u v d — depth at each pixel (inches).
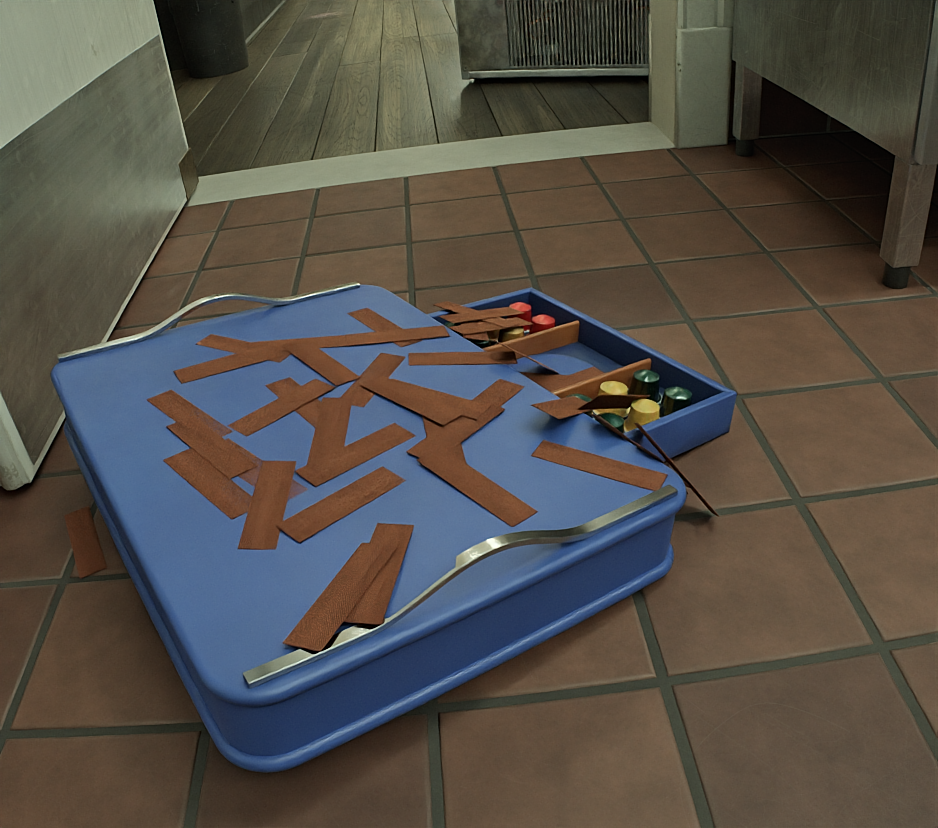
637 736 20.06
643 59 75.19
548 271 42.38
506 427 26.02
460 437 25.34
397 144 64.40
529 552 20.85
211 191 59.84
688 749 19.59
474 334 32.21
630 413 28.63
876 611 22.10
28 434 31.51
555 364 33.09
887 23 33.03
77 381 28.87
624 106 66.93
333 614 18.57
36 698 23.06
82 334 37.75
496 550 19.37
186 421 26.30
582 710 20.93
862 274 38.56
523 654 22.70
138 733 21.84
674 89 55.03
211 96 89.87
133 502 22.63
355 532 21.51
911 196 34.22
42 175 34.90
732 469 28.01
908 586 22.64
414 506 22.47
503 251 45.08
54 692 23.20
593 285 40.54
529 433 25.71
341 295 35.46
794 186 48.76
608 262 42.49
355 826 18.94
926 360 31.92
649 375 30.25
